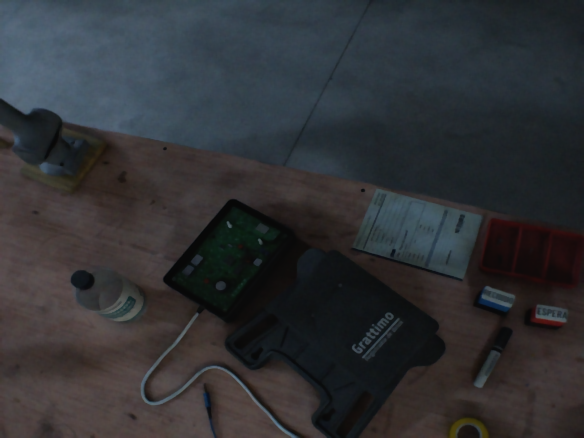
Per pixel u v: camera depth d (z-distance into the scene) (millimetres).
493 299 943
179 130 2261
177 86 2355
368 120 2150
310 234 1116
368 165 2072
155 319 1092
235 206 1148
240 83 2312
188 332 1072
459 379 964
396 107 2155
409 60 2235
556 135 2008
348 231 1107
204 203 1179
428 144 2071
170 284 1101
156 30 2506
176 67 2398
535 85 2105
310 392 994
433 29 2282
